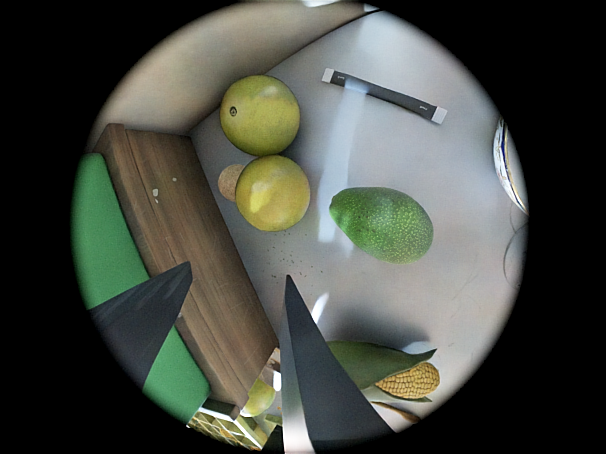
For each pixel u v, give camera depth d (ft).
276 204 0.492
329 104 0.590
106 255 0.465
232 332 0.698
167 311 0.215
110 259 0.472
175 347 0.554
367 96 0.548
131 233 0.554
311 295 0.782
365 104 0.556
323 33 0.545
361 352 0.640
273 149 0.543
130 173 0.537
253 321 0.806
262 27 0.449
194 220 0.706
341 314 0.756
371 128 0.567
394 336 0.701
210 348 0.598
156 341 0.200
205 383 0.592
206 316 0.630
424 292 0.626
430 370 0.572
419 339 0.669
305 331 0.175
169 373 0.506
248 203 0.503
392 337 0.705
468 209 0.526
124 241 0.521
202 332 0.595
